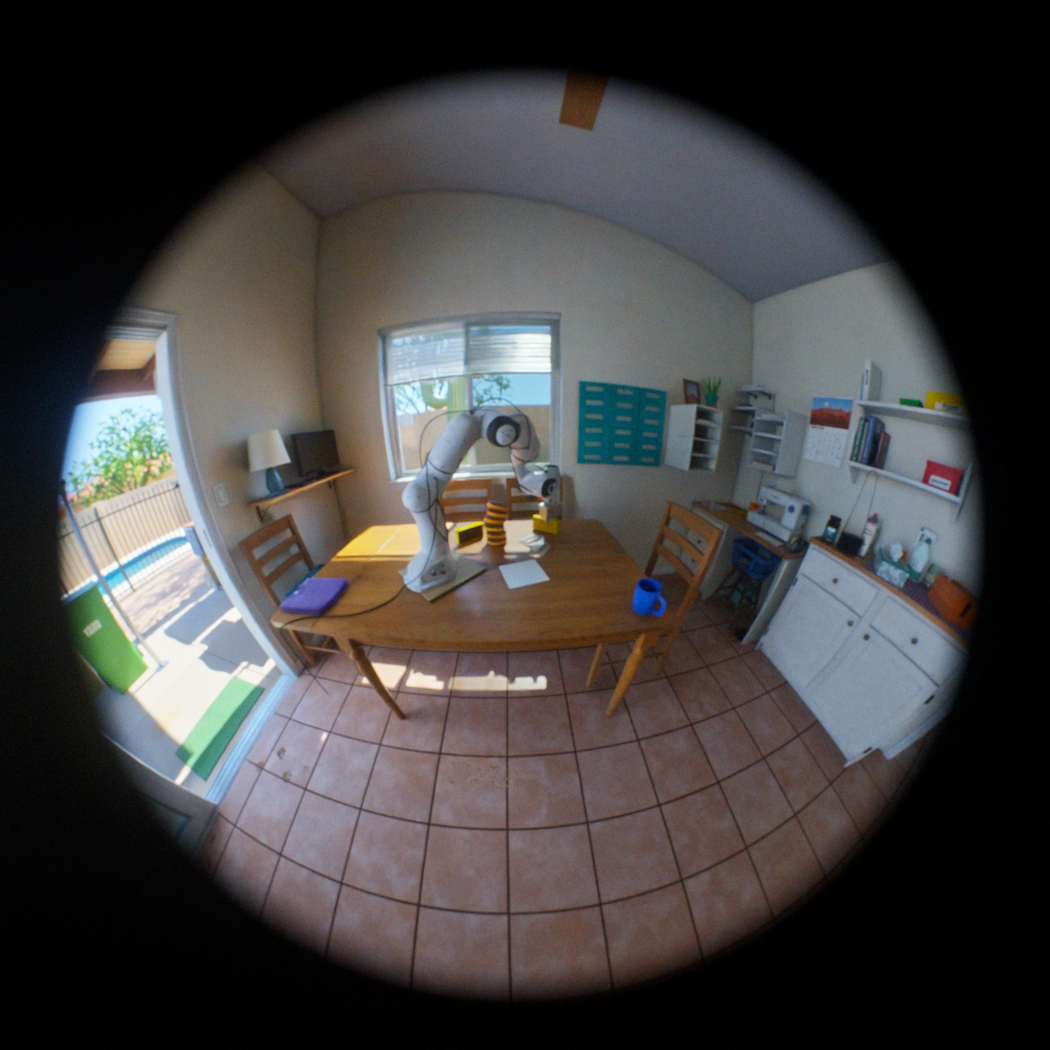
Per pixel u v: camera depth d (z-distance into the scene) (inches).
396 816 22.36
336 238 31.70
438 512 31.34
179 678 27.30
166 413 14.70
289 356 38.53
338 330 45.75
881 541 21.61
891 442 16.93
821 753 18.48
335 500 65.95
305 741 29.62
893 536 18.72
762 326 42.05
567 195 29.29
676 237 32.61
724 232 23.89
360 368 51.67
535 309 48.29
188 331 12.63
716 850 13.82
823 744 19.67
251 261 17.19
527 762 32.97
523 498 67.36
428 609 29.51
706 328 48.13
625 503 72.31
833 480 33.39
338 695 41.13
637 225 33.58
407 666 51.46
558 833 21.80
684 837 17.40
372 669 31.82
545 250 40.42
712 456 54.51
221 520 27.87
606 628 26.13
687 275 41.05
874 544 23.34
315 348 46.62
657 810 22.51
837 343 22.33
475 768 31.76
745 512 61.89
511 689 47.26
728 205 16.49
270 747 25.62
